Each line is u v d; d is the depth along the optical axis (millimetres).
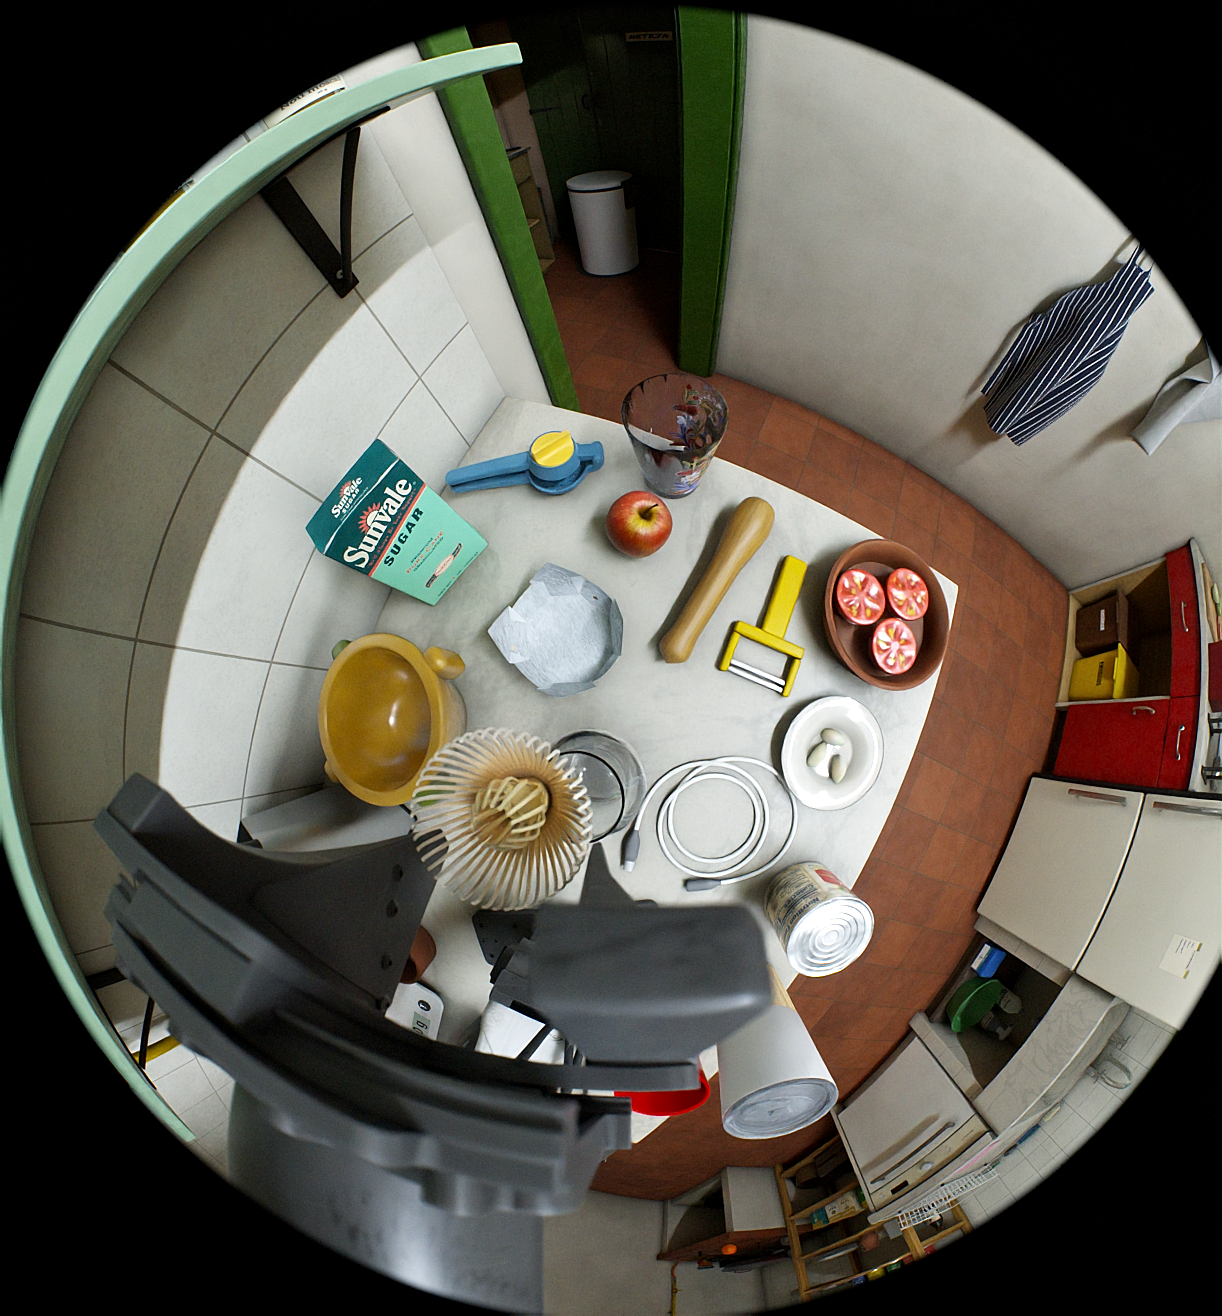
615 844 367
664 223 1267
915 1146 419
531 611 387
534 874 369
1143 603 751
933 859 1129
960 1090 512
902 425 1126
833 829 355
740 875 356
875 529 1262
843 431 1307
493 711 387
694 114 282
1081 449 607
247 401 147
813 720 352
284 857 63
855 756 352
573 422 414
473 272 260
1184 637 403
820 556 382
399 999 342
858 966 1104
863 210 436
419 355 273
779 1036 214
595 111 543
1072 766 911
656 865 363
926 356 790
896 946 1099
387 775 324
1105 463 552
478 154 128
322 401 210
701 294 952
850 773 349
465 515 411
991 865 1096
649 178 974
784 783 359
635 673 382
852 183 366
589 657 386
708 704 375
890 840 1153
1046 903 713
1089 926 470
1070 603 1149
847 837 352
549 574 351
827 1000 1095
